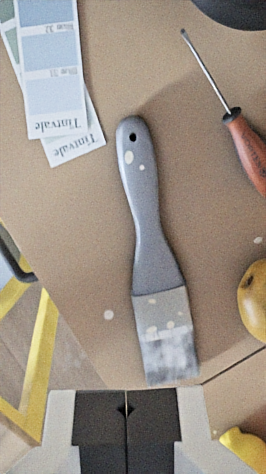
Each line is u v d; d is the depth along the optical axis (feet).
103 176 1.793
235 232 1.861
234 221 1.849
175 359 1.946
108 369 2.011
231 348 1.996
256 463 1.955
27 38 1.647
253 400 2.069
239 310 1.950
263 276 1.739
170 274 1.846
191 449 0.343
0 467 2.429
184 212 1.836
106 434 0.357
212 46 1.674
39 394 2.672
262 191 1.750
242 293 1.773
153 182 1.751
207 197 1.822
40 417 2.566
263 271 1.746
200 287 1.919
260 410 2.084
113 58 1.680
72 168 1.782
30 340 4.839
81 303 1.928
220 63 1.690
